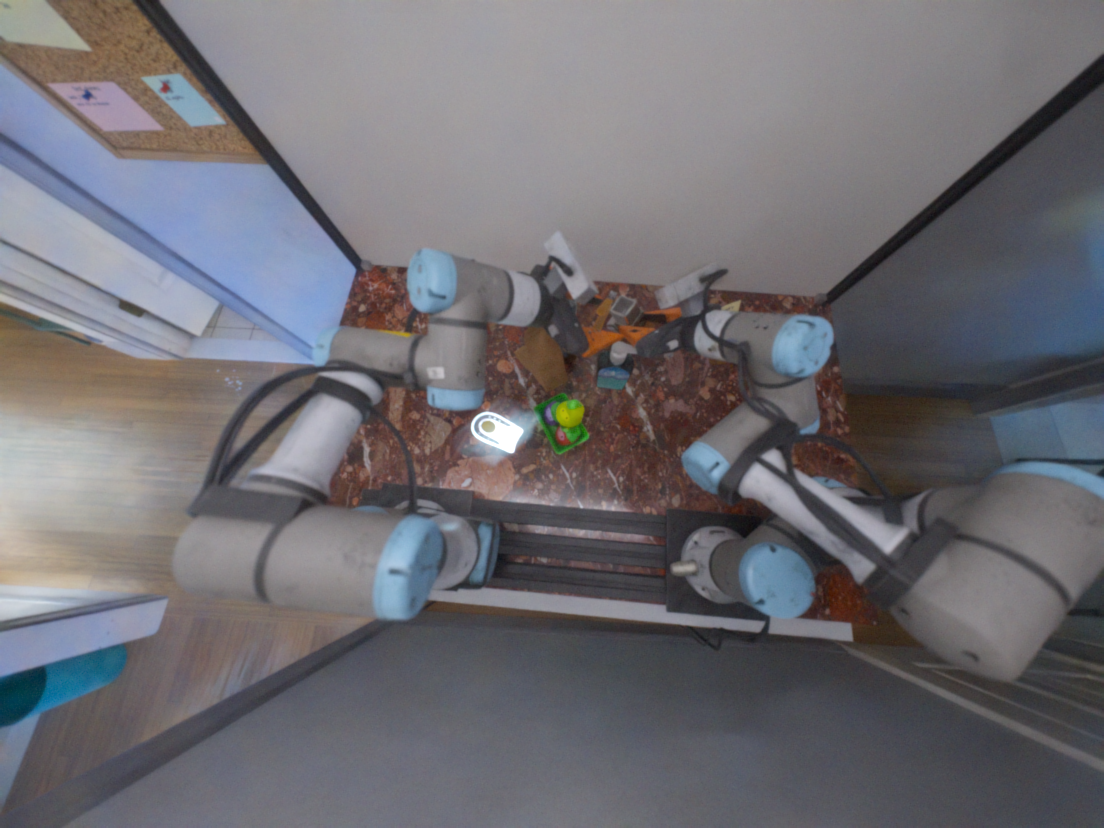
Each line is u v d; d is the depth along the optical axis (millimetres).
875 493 1585
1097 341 1201
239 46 477
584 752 645
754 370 401
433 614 1409
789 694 922
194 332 1778
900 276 955
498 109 523
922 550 270
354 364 358
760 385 409
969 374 1489
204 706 1357
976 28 400
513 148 577
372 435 761
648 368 806
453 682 884
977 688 1053
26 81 596
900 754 693
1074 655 1319
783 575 448
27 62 575
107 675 1342
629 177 607
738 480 364
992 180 689
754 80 463
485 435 749
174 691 1371
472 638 1205
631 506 717
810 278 802
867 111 485
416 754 614
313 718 701
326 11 434
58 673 1210
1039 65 425
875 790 590
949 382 1574
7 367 1771
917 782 615
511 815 500
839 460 744
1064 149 629
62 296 1346
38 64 577
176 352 1742
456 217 723
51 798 471
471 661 1016
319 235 927
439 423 769
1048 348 1260
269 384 293
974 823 533
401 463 744
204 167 755
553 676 949
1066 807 576
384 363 371
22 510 1569
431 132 564
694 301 467
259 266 1062
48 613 1168
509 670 971
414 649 1081
